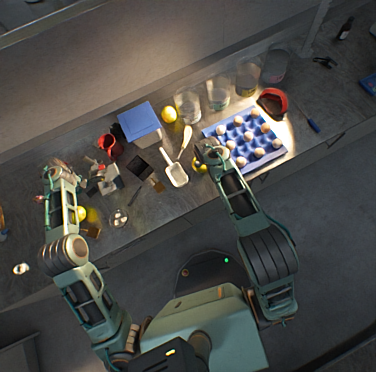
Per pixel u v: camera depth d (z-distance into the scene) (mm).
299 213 1739
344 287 1544
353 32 1135
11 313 1701
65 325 1636
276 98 1039
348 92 1021
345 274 1570
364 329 1455
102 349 568
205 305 604
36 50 719
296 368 1423
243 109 1046
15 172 1053
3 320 1689
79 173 1018
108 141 1011
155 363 300
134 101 1029
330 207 1731
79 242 566
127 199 953
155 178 973
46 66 775
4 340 1643
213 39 1008
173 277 1673
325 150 1455
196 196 927
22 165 1050
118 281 1702
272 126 1001
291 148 957
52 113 951
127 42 835
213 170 501
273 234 366
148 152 1019
